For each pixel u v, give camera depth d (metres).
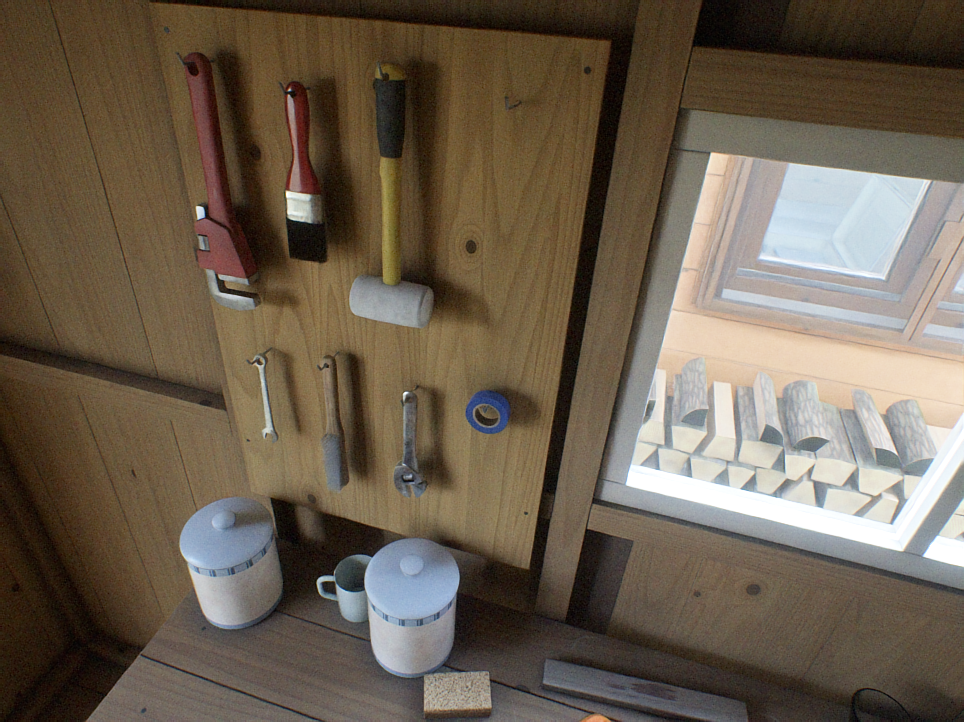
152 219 0.988
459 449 0.974
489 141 0.705
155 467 1.354
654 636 1.163
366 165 0.766
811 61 0.591
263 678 1.034
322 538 1.310
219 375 1.075
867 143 0.622
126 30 0.826
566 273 0.763
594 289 0.782
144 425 1.284
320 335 0.934
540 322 0.811
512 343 0.841
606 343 0.818
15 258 1.130
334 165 0.778
